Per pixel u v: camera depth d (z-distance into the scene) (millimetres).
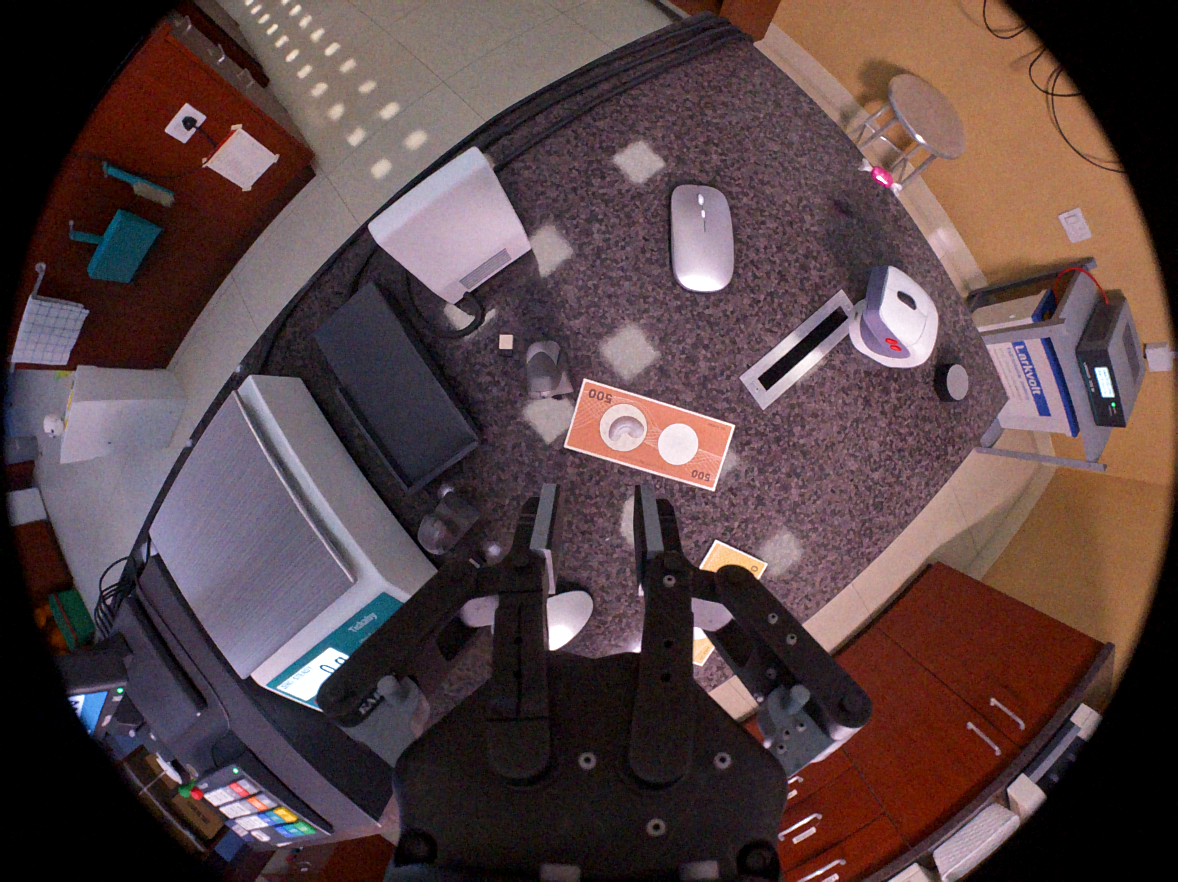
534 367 301
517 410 379
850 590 1294
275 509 279
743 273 369
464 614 110
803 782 861
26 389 1351
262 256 1270
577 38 1205
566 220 369
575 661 88
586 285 372
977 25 481
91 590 1404
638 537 135
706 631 114
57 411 1343
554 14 1198
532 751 60
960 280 1223
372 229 239
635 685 81
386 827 417
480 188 254
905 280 279
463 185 243
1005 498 1264
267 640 287
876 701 938
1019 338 804
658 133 362
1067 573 818
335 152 1244
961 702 699
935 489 375
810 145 359
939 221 1166
